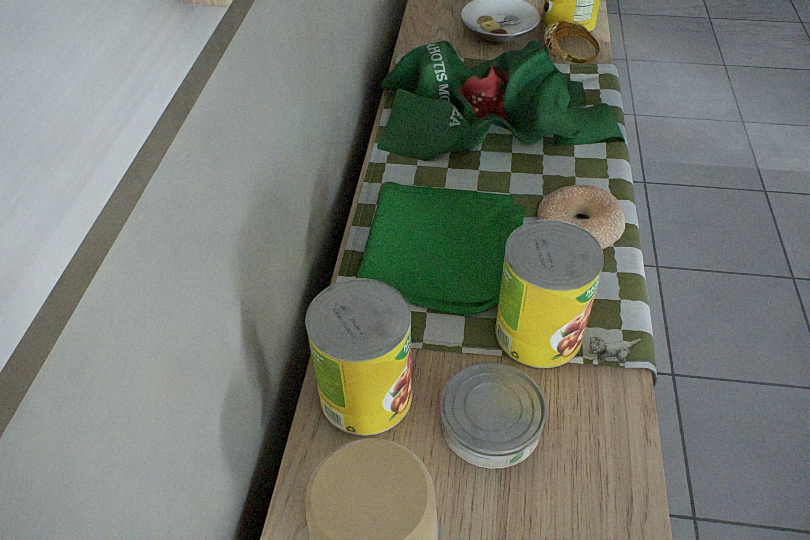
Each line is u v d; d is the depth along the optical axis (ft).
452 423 1.752
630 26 8.549
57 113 0.855
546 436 1.815
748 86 7.637
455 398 1.801
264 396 1.835
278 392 1.968
